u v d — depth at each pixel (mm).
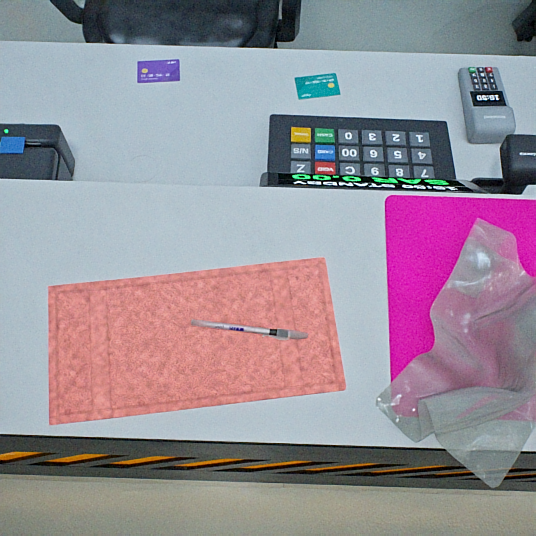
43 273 942
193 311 919
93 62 1453
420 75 1446
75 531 1823
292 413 874
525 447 861
